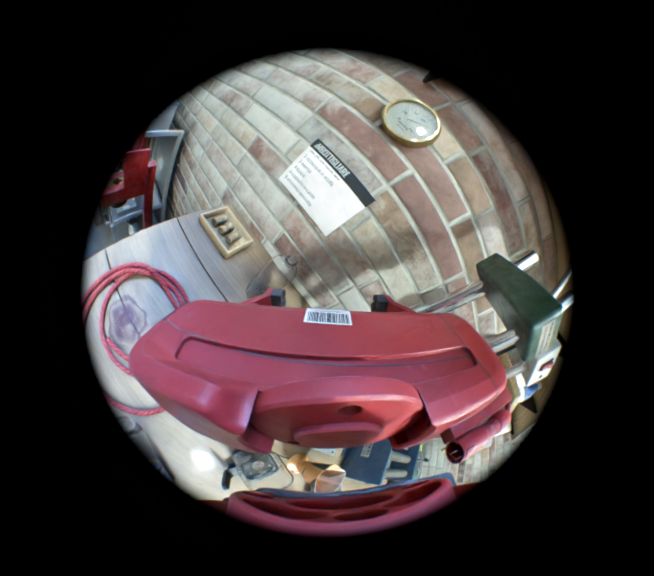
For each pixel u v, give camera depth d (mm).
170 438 99
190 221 290
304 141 269
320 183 316
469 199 209
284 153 299
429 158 203
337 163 277
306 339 66
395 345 66
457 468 442
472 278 288
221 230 340
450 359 58
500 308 118
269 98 194
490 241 227
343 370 55
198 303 80
